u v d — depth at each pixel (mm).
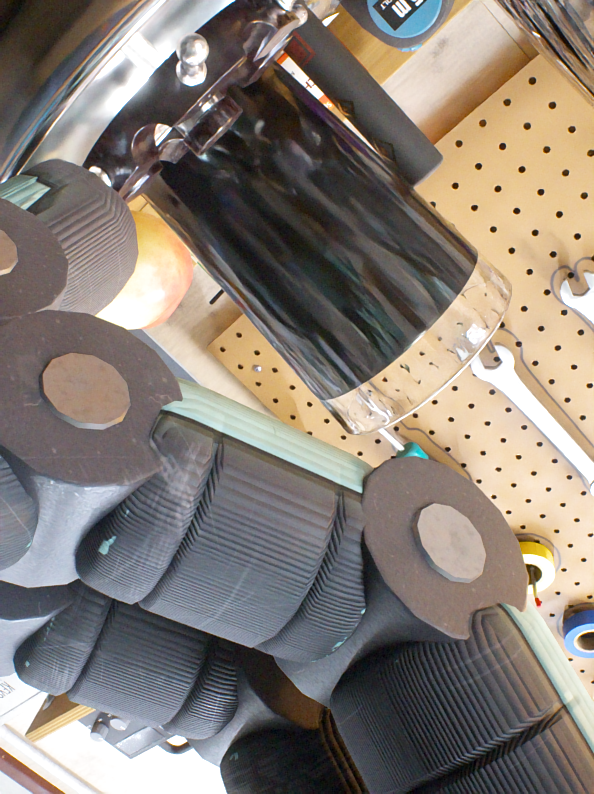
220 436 75
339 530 76
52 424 67
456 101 623
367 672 76
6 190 106
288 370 762
